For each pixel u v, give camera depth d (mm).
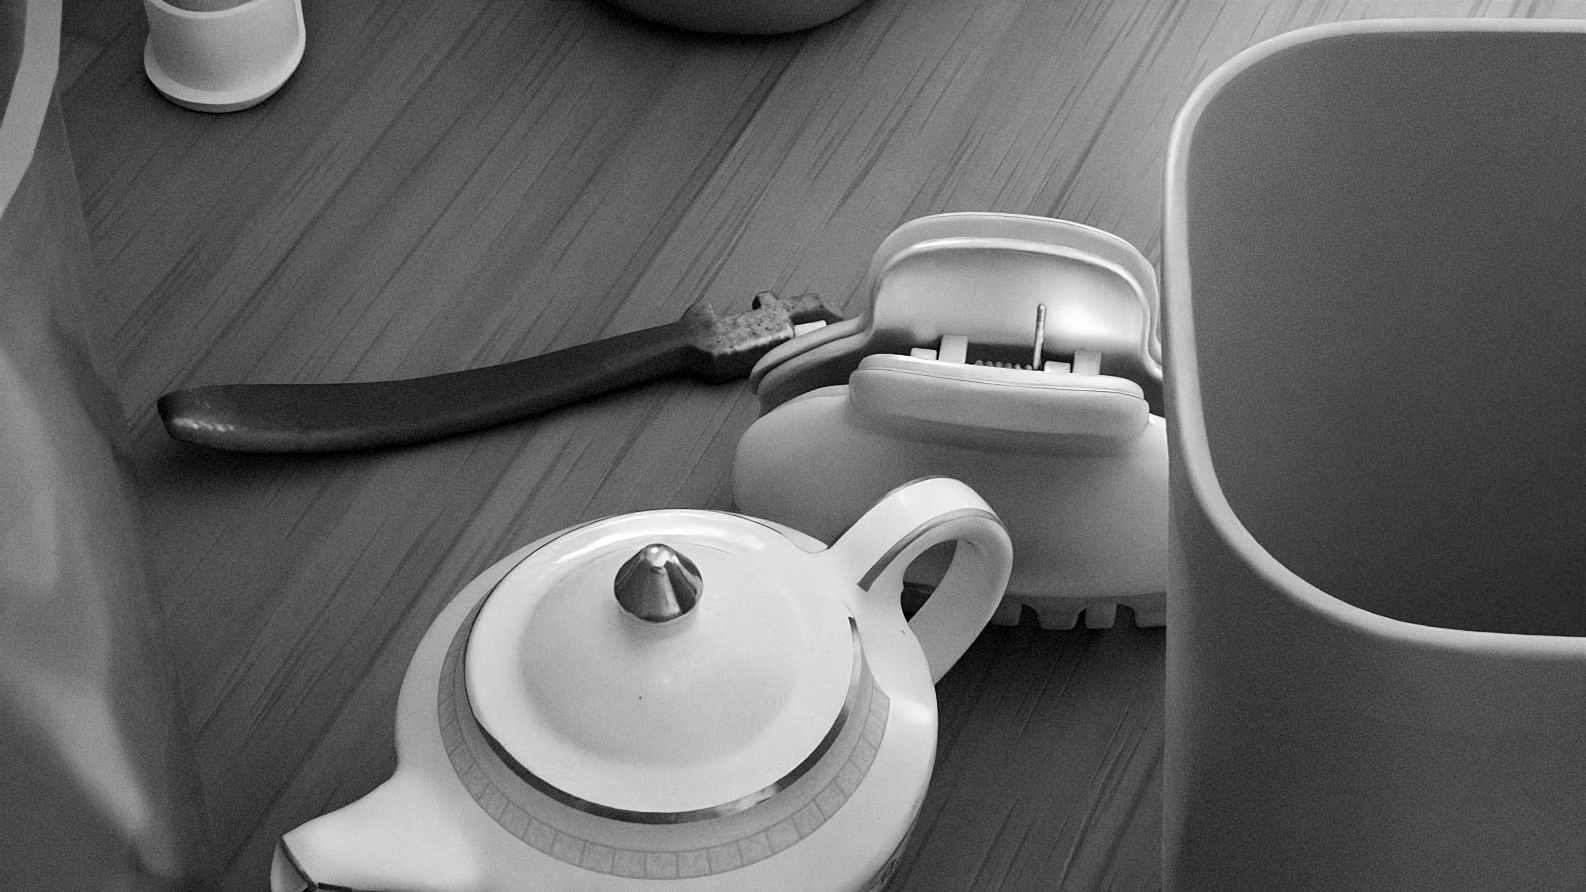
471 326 372
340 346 370
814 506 324
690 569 282
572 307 374
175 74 396
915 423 313
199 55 392
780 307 366
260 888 319
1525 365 274
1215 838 249
